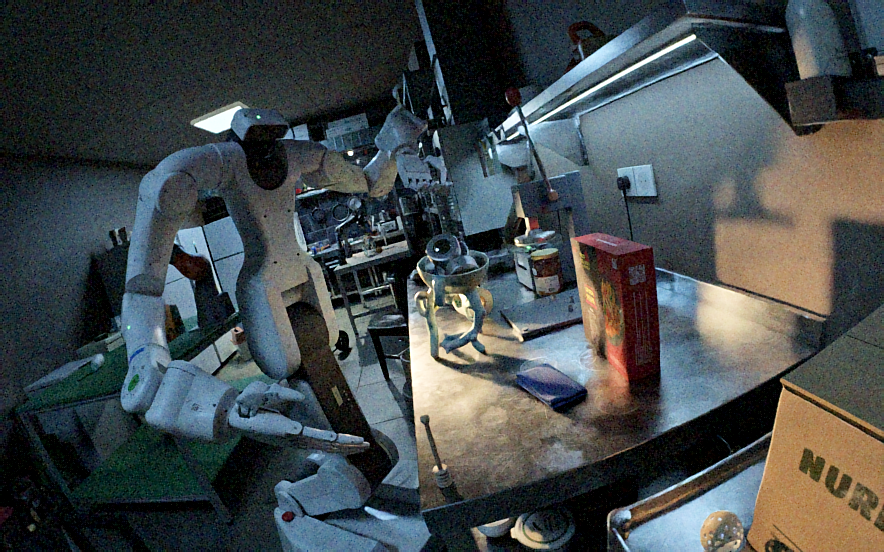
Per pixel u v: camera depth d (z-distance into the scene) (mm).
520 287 1259
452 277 780
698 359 564
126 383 443
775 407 603
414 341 1014
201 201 5099
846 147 342
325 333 951
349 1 2262
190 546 1400
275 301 818
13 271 1951
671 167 798
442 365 828
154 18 1567
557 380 624
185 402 415
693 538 300
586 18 892
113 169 3450
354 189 1151
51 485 1458
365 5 2384
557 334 829
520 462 470
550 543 596
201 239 4295
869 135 296
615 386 574
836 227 401
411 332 1091
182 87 2627
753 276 623
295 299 944
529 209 867
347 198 5984
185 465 1742
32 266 2171
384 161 1099
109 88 2030
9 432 1608
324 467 933
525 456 479
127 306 599
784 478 219
